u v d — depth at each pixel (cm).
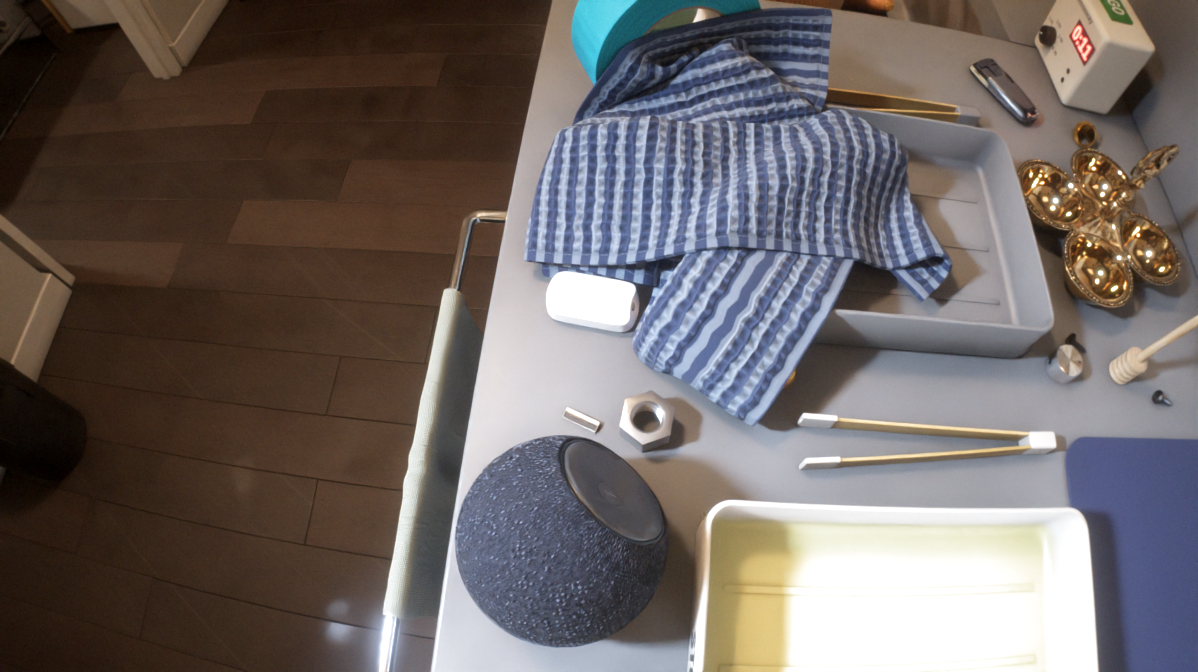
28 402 113.5
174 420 135.2
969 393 40.2
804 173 39.3
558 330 42.8
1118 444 37.7
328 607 118.1
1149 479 36.5
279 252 154.1
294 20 195.2
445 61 181.9
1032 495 37.0
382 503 127.3
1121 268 41.5
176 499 127.1
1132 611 32.8
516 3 193.2
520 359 42.0
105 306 149.0
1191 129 44.2
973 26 64.1
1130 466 37.0
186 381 139.4
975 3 63.1
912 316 37.5
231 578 120.1
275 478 129.5
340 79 180.5
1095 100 50.4
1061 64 51.4
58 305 146.1
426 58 182.8
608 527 28.4
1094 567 34.3
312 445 132.6
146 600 117.2
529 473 29.6
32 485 127.6
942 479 37.8
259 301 148.2
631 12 39.9
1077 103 51.3
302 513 126.3
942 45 55.4
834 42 55.0
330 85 179.6
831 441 39.2
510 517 28.4
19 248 134.0
